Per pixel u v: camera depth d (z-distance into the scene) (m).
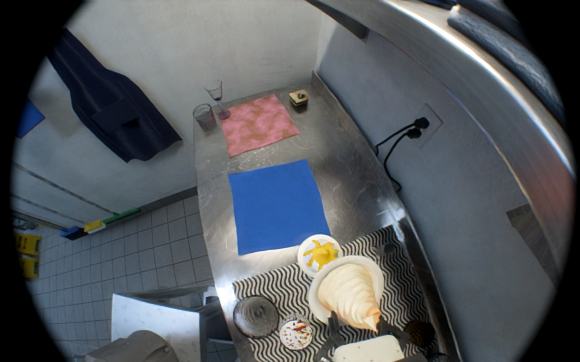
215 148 0.726
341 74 0.686
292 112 0.807
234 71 0.757
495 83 0.061
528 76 0.053
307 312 0.490
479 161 0.282
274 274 0.537
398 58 0.388
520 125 0.056
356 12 0.136
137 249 1.388
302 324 0.397
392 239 0.578
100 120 0.578
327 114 0.804
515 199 0.217
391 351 0.188
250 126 0.769
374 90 0.542
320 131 0.760
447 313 0.397
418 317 0.464
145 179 1.151
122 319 0.407
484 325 0.292
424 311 0.470
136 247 1.395
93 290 1.172
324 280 0.305
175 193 1.466
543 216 0.052
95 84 0.461
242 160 0.700
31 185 0.604
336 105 0.748
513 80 0.057
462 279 0.375
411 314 0.470
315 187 0.652
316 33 0.692
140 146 0.838
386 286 0.515
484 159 0.269
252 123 0.775
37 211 0.777
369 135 0.672
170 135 0.896
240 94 0.892
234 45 0.639
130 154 0.874
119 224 1.478
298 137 0.746
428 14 0.094
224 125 0.773
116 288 1.216
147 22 0.407
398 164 0.563
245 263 0.550
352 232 0.591
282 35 0.664
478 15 0.063
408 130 0.423
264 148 0.723
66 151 0.623
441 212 0.428
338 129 0.767
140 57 0.504
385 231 0.590
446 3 0.147
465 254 0.361
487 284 0.293
